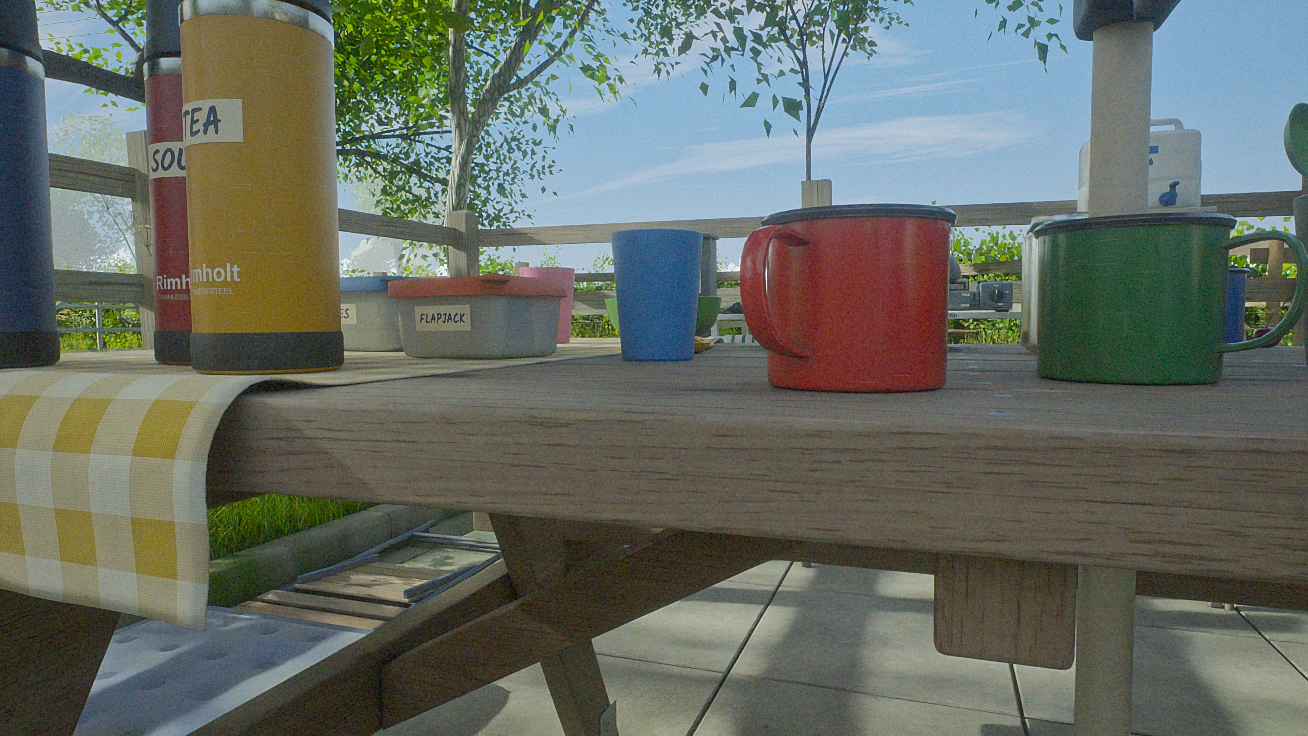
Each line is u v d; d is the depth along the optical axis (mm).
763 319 327
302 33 463
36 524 356
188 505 321
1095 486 230
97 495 339
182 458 323
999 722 1525
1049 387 365
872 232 332
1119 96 553
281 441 330
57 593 355
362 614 2015
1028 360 605
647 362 594
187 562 324
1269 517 216
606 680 1711
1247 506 218
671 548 768
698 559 759
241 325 454
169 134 552
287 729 770
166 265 559
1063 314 395
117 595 341
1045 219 683
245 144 448
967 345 936
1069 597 262
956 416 258
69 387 366
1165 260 366
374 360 624
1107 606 573
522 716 1557
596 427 282
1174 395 325
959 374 452
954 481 243
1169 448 223
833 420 255
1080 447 231
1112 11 535
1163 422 241
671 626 2010
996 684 1684
